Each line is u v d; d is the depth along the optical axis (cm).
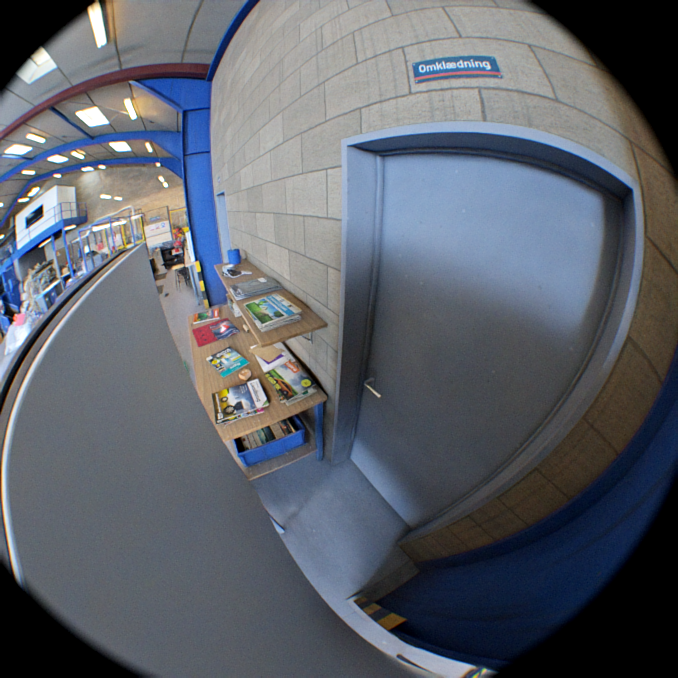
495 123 22.3
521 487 34.6
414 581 68.7
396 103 38.7
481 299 56.3
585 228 21.4
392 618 26.0
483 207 46.2
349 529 122.0
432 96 29.8
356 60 37.3
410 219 69.9
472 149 38.5
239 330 190.6
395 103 38.9
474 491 63.9
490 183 41.1
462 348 66.5
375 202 77.0
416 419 94.6
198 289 428.9
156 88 164.0
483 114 23.2
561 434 25.9
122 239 1021.4
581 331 29.2
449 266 63.0
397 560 94.9
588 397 20.2
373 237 84.2
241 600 7.5
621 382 11.5
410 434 100.5
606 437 12.7
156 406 16.9
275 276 156.5
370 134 51.0
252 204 160.1
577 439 21.4
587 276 24.9
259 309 116.3
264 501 142.2
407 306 84.1
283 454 159.2
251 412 117.8
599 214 15.5
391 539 110.9
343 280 87.9
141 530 5.5
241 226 206.4
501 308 51.0
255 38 67.1
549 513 22.1
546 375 40.5
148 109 300.4
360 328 104.3
